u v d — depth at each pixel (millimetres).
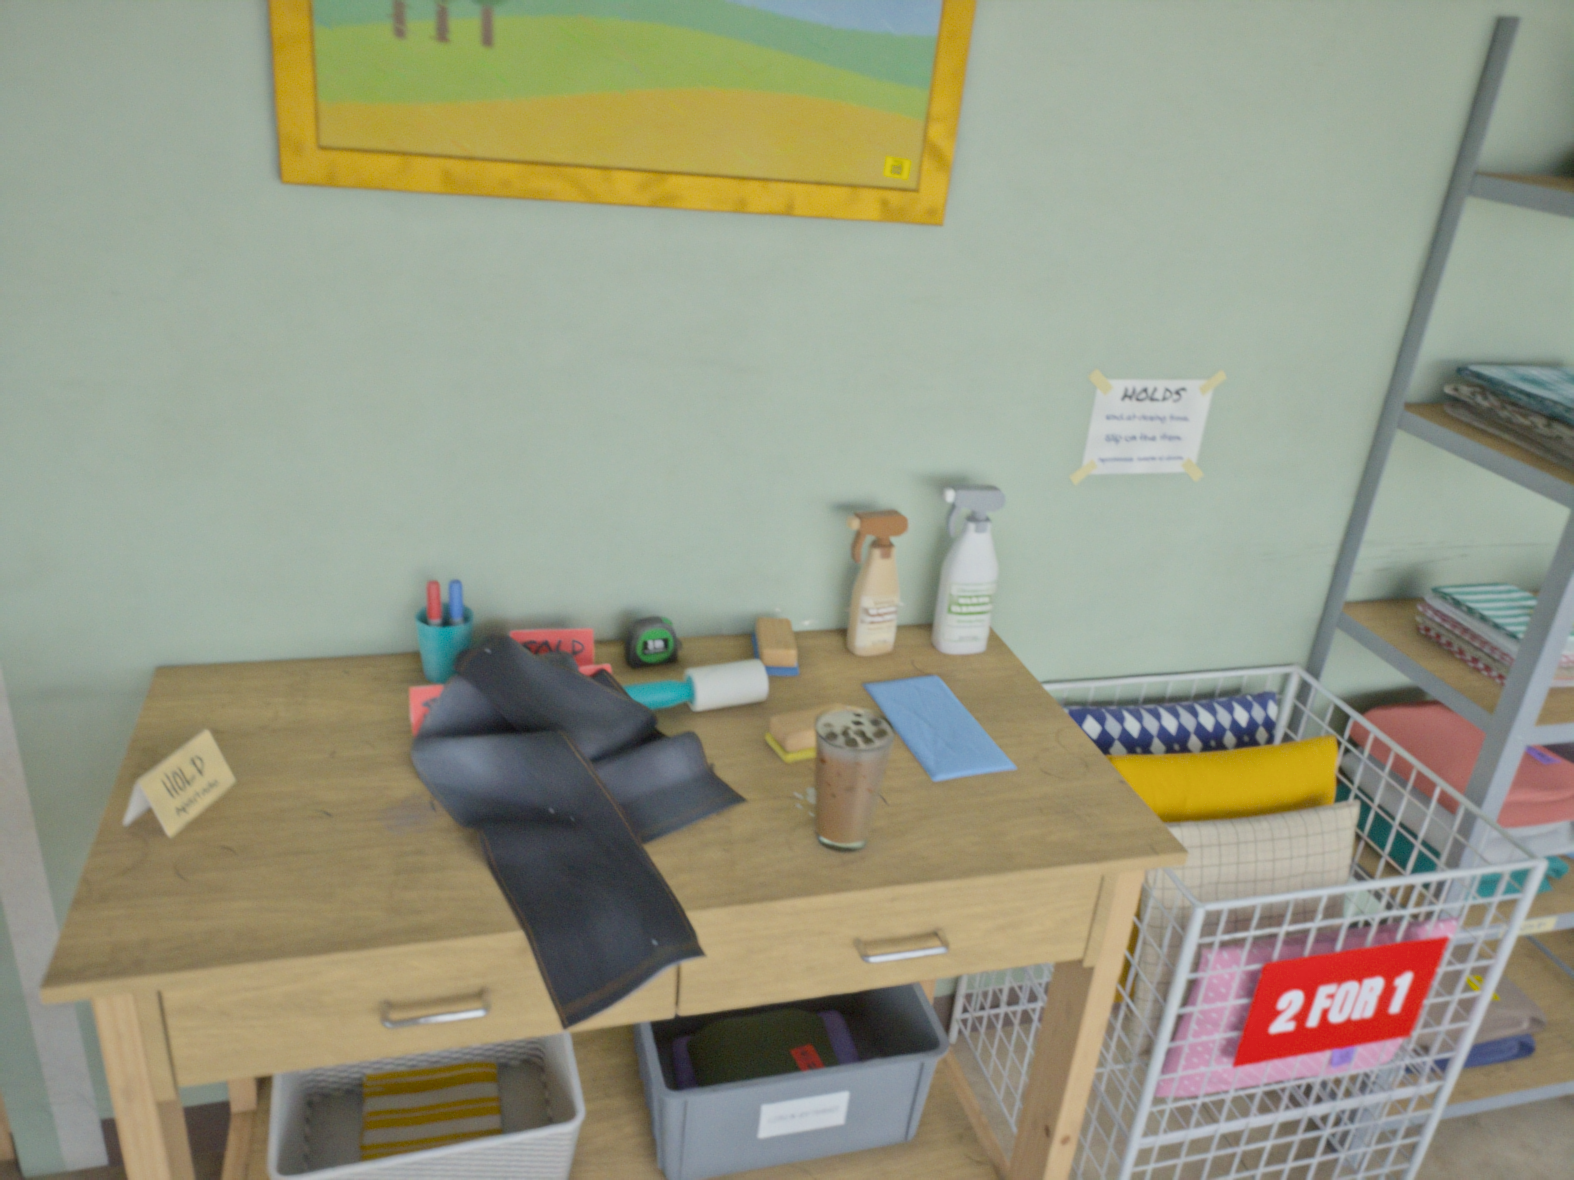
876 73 1536
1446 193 1856
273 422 1540
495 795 1428
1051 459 1870
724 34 1468
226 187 1413
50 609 1565
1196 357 1862
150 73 1346
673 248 1580
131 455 1511
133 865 1276
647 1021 1802
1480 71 1782
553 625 1765
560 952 1229
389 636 1705
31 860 1705
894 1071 1792
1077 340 1795
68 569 1550
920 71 1549
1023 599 1970
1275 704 2114
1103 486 1917
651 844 1378
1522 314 1993
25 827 1682
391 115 1410
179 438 1518
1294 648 2175
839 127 1552
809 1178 1816
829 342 1693
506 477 1652
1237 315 1849
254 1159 1768
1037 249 1716
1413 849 2061
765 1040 1941
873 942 1414
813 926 1379
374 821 1375
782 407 1715
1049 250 1722
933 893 1365
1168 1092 1794
